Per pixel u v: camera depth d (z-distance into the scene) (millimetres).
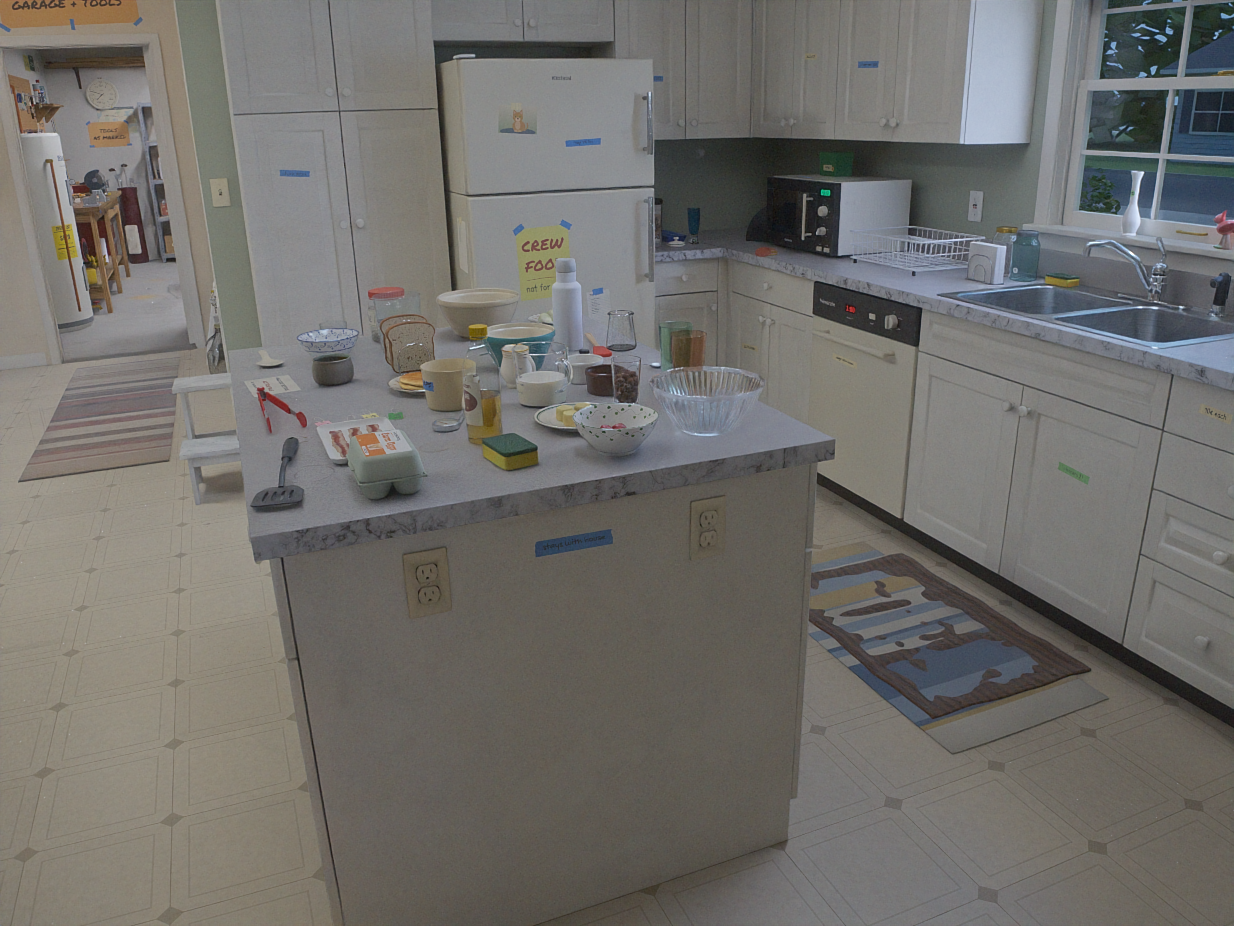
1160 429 2338
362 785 1572
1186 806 2076
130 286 9391
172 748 2357
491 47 4129
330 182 3619
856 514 3668
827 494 3865
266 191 3546
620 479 1558
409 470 1469
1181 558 2325
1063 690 2510
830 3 3717
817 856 1977
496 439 1639
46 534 3627
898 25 3369
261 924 1825
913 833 2032
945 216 3757
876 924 1801
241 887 1917
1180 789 2131
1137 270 2827
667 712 1780
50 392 5623
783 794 1975
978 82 3139
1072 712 2426
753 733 1884
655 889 1902
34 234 6036
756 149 4779
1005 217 3466
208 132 3802
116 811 2134
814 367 3700
